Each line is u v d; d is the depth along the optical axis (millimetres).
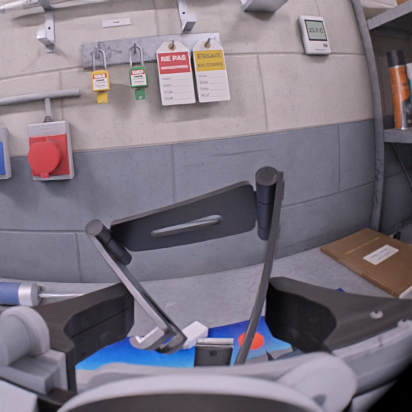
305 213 552
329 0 551
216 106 579
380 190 496
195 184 580
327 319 52
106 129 599
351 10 543
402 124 449
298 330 66
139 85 556
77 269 599
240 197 132
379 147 509
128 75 597
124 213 592
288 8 564
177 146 585
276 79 566
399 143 519
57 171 562
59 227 605
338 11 548
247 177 570
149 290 536
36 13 618
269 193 116
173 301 479
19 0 623
